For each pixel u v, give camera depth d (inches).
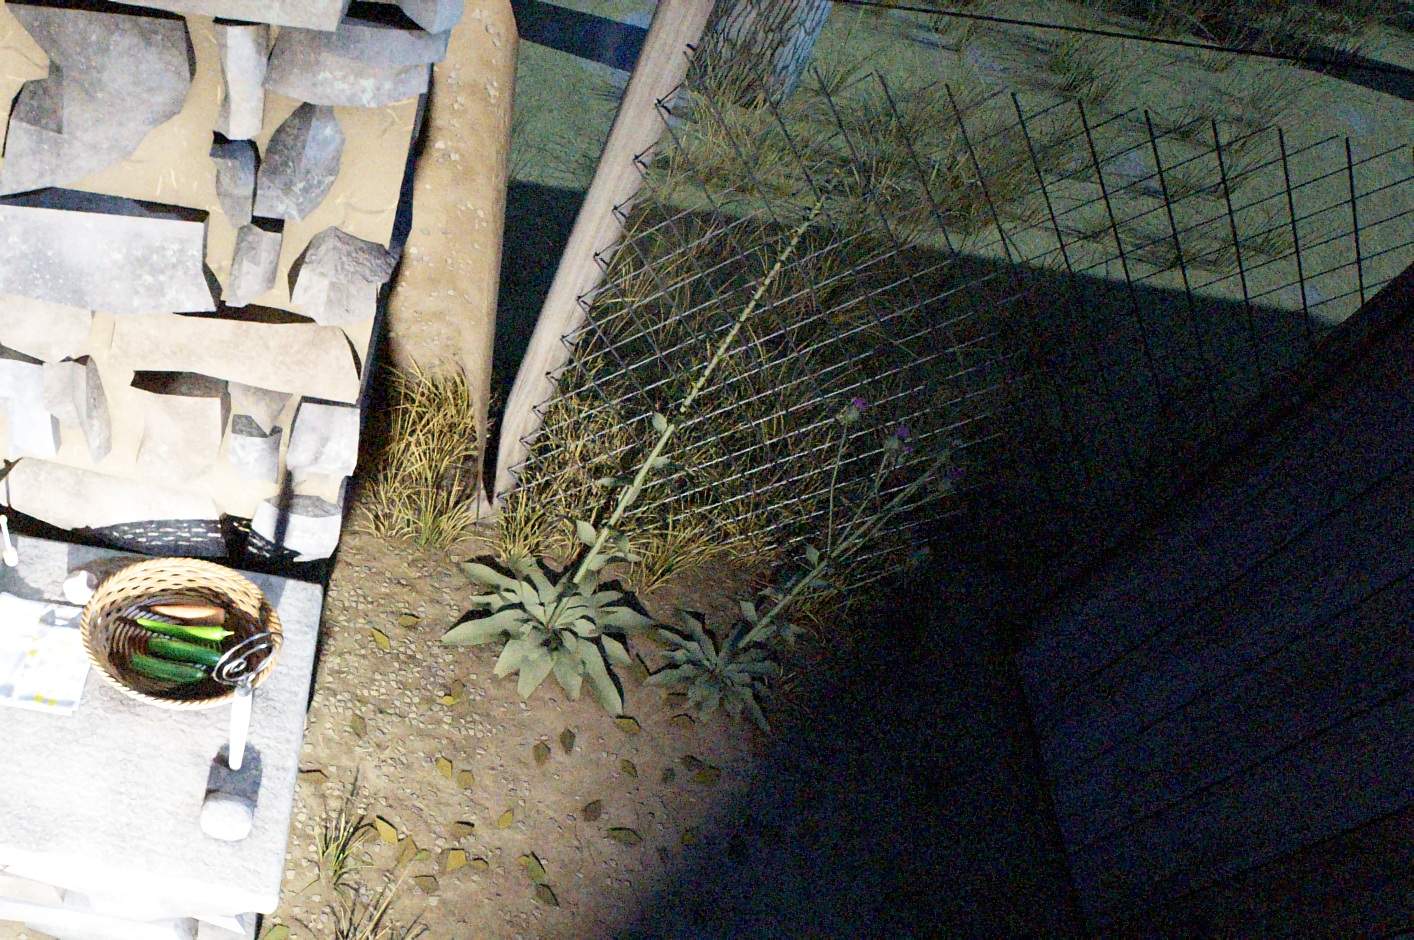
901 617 87.58
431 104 70.18
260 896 51.57
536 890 74.21
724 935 72.66
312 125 39.98
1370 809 54.05
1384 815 53.33
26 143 42.80
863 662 84.94
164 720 56.82
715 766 79.82
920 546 91.36
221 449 58.04
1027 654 82.23
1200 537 67.63
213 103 41.04
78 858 52.50
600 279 70.32
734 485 91.04
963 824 77.34
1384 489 55.99
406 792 78.42
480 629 85.68
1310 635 58.98
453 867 74.99
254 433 54.94
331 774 79.17
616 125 61.68
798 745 80.86
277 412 53.20
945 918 73.40
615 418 94.75
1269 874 59.12
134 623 59.99
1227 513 65.84
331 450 53.46
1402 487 55.02
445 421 97.31
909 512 93.92
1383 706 54.24
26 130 42.36
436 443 93.56
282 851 52.91
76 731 56.40
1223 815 62.71
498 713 82.18
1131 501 75.15
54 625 59.95
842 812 77.81
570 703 82.73
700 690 83.09
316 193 42.34
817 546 89.78
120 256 46.77
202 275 47.20
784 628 75.34
